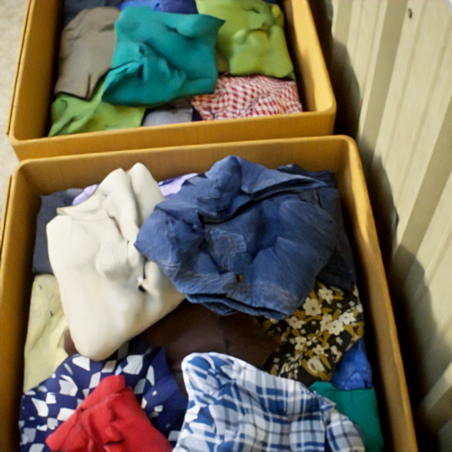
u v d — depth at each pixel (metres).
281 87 1.637
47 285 1.250
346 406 1.083
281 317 1.026
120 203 1.160
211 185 1.196
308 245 1.146
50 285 1.244
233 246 1.082
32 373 1.168
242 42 1.696
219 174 1.206
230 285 1.001
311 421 0.990
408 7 1.058
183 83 1.524
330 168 1.442
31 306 1.251
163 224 1.039
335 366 1.140
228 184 1.181
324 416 0.988
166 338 1.101
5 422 1.125
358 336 1.158
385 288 1.167
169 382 1.043
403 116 1.171
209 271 1.020
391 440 1.135
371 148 1.405
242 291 1.022
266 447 0.947
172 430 1.014
